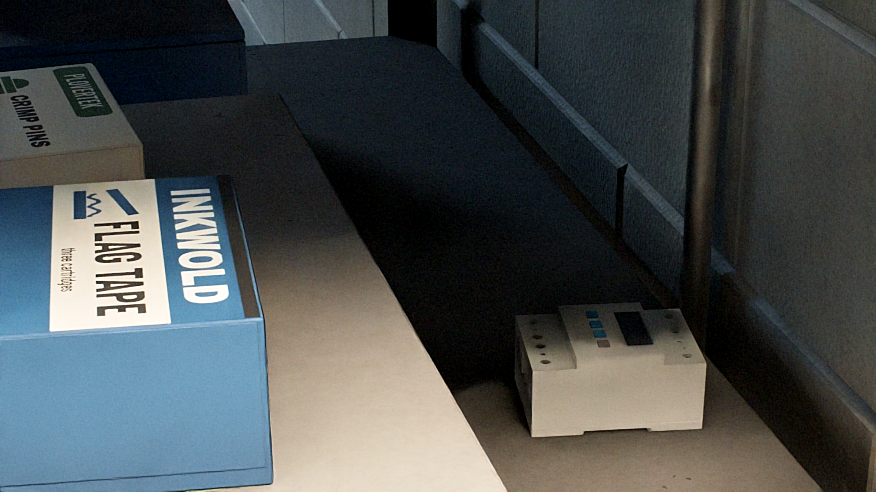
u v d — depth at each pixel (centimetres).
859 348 98.1
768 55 105.4
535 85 150.9
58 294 60.5
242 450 60.8
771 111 105.9
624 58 129.4
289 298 75.1
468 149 146.1
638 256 131.3
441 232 130.8
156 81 110.0
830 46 97.4
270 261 78.5
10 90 84.5
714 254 118.2
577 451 102.3
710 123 111.6
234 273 62.1
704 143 112.2
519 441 103.4
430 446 64.0
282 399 67.2
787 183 104.9
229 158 89.9
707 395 108.3
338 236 81.0
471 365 112.0
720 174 114.7
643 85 126.3
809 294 103.6
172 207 67.5
